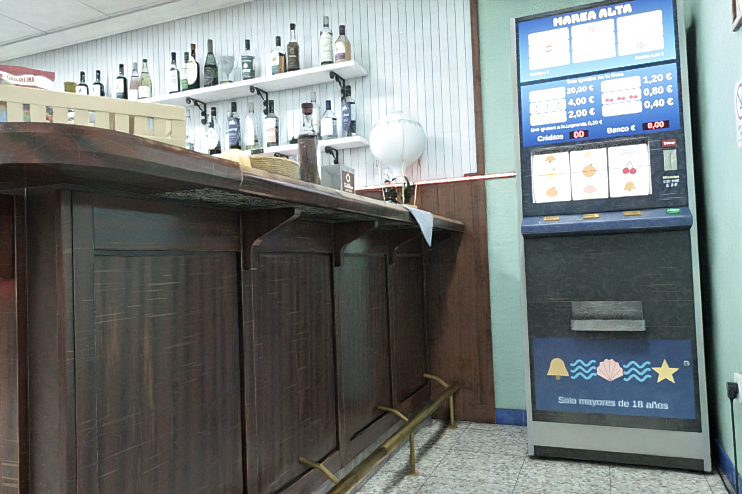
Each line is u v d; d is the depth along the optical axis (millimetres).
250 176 1133
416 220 2138
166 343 1214
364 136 3190
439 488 2087
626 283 2228
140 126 982
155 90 3761
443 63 3023
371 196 3144
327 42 3140
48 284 1020
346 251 2087
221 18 3570
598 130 2292
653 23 2244
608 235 2255
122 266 1112
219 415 1369
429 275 3032
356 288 2176
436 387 3007
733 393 1807
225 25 3558
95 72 3965
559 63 2366
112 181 1012
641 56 2248
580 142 2316
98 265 1059
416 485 2123
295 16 3369
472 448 2517
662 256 2182
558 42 2376
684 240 2155
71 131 781
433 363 3015
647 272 2201
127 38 3860
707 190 2212
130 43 3849
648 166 2313
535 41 2413
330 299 1962
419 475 2222
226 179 1060
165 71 3732
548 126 2366
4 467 1025
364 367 2213
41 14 3755
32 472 1026
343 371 2009
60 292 980
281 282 1664
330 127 3121
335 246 1982
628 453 2215
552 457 2369
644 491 1998
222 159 1058
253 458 1475
